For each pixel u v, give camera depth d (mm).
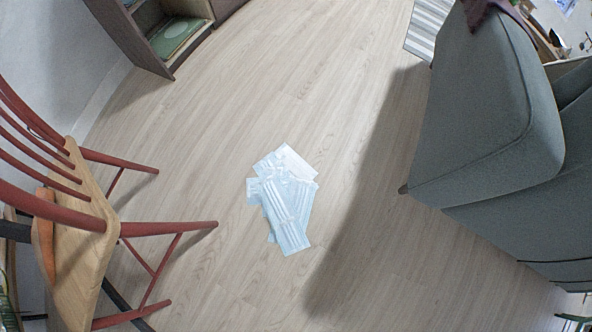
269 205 680
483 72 276
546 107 129
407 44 926
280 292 609
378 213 677
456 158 323
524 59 165
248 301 600
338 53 905
